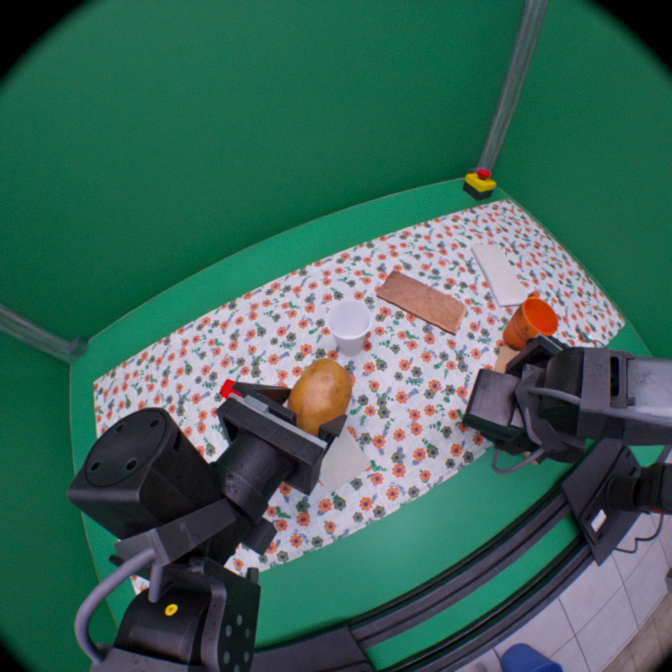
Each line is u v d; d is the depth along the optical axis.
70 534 0.310
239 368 0.470
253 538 0.196
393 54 0.307
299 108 0.358
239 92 0.291
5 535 0.184
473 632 0.253
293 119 0.373
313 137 0.423
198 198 0.425
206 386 0.460
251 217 0.528
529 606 0.246
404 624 0.261
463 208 0.619
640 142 0.239
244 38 0.216
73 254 0.351
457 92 0.411
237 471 0.170
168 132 0.292
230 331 0.502
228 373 0.467
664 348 0.377
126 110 0.225
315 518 0.365
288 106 0.347
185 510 0.107
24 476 0.272
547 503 0.312
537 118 0.413
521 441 0.227
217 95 0.279
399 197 0.643
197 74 0.236
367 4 0.212
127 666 0.051
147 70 0.194
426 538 0.342
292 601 0.313
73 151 0.222
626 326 0.453
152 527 0.091
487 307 0.489
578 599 0.711
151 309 0.548
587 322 0.463
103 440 0.109
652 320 0.390
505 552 0.288
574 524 0.316
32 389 0.362
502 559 0.287
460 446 0.392
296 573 0.332
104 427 0.437
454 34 0.279
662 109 0.159
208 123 0.313
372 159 0.523
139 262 0.464
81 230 0.329
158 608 0.084
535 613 0.240
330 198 0.580
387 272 0.535
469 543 0.332
